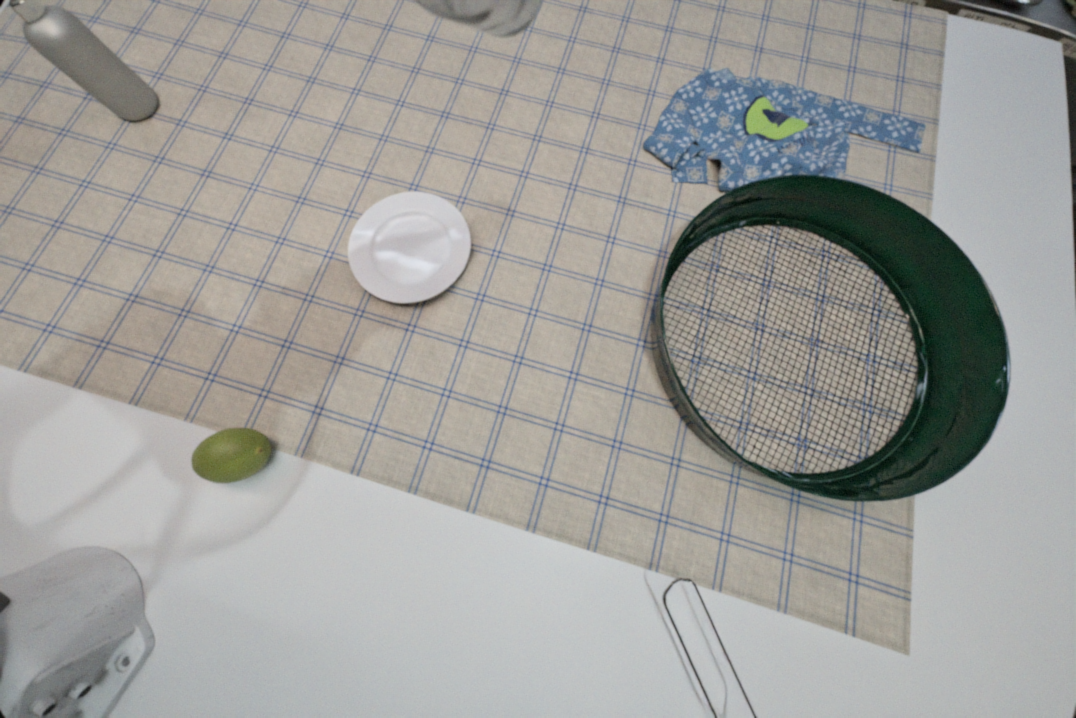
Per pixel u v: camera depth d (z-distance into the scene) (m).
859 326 0.494
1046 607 0.420
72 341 0.479
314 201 0.530
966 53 0.601
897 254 0.488
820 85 0.585
